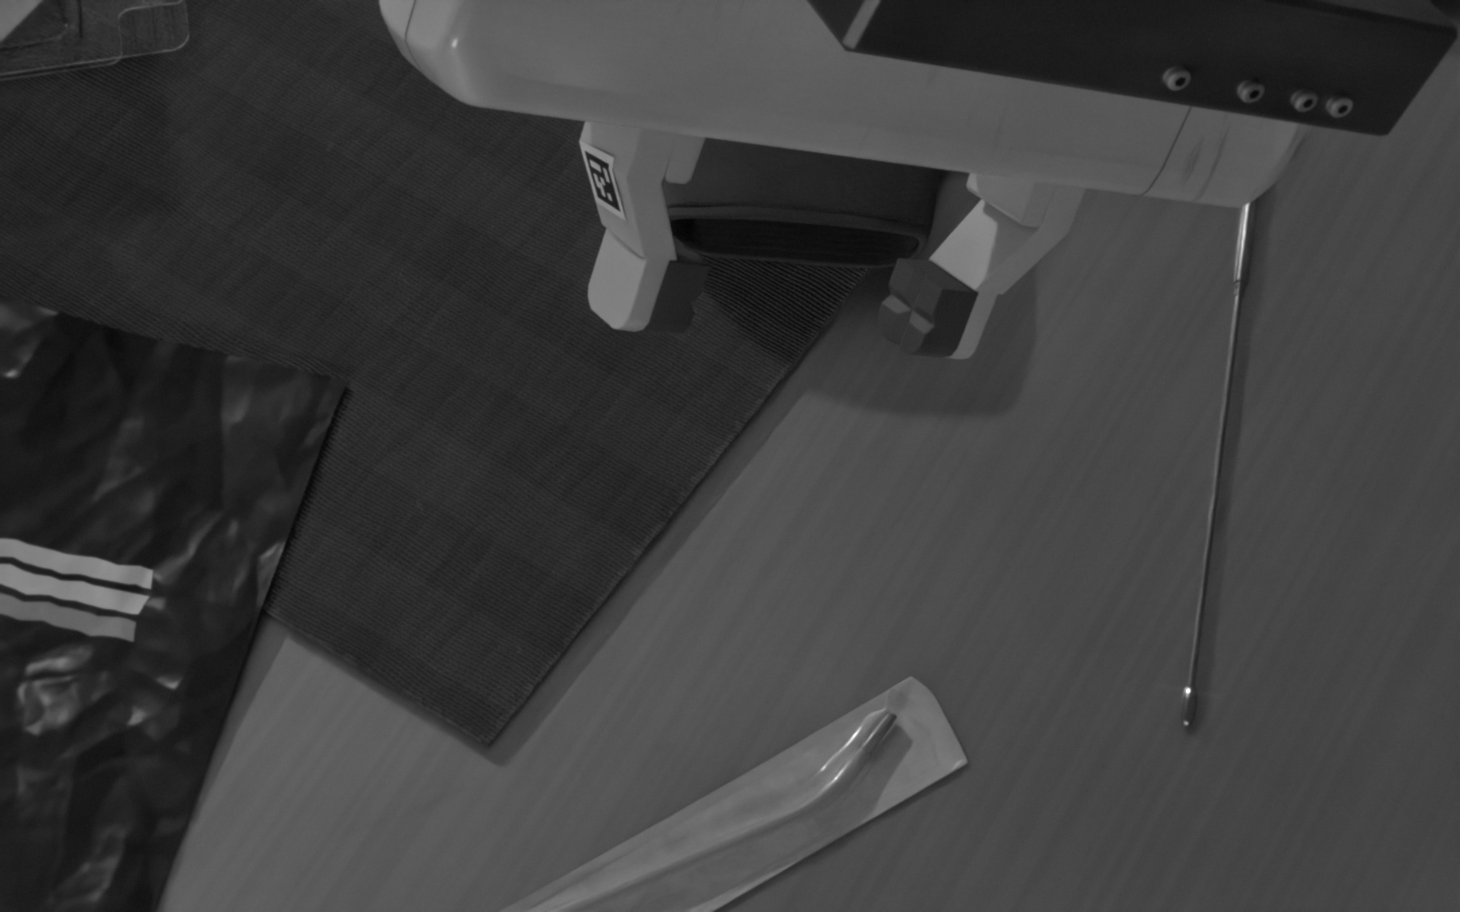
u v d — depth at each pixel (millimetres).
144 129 787
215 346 754
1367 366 761
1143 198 785
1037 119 529
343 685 712
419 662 712
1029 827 697
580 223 774
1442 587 730
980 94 519
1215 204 566
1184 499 741
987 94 520
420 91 794
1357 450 749
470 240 771
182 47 800
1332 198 786
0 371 739
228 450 737
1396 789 703
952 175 788
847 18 428
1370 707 714
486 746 705
